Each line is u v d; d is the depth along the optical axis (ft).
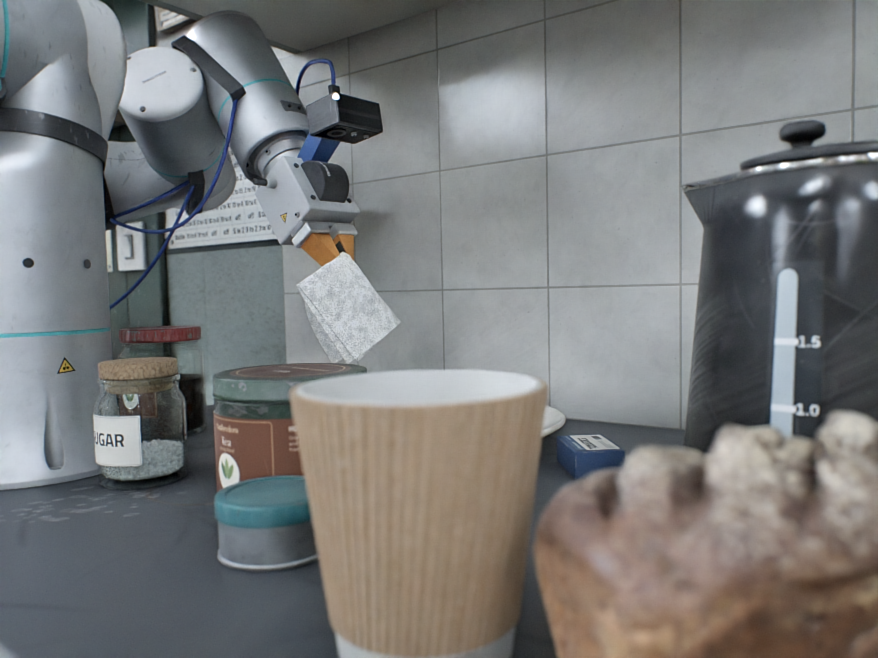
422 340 2.967
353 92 3.110
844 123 2.003
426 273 2.932
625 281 2.420
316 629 1.006
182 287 4.034
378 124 2.401
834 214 1.113
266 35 3.069
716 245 1.293
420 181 2.920
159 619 1.048
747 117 2.155
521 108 2.618
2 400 1.814
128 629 1.018
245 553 1.221
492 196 2.717
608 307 2.463
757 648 0.557
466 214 2.794
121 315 4.336
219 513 1.244
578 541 0.624
